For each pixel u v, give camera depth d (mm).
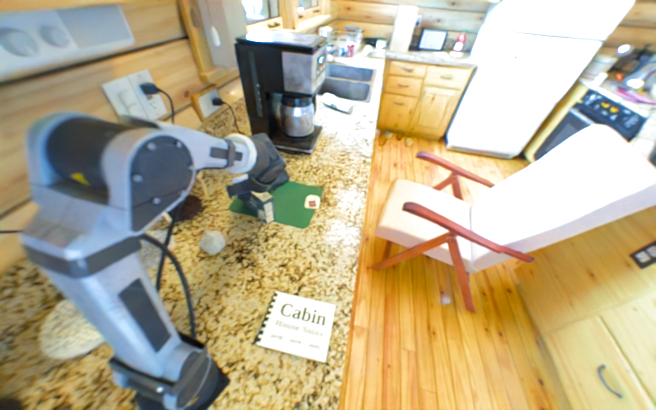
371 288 1487
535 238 994
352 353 1222
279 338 437
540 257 1355
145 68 600
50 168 172
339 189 772
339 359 426
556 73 2054
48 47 236
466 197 2198
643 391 809
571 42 1898
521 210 1099
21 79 407
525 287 1422
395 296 1458
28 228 158
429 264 1642
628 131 1653
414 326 1338
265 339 435
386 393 1110
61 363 398
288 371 409
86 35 264
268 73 718
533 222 1013
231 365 410
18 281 414
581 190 899
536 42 1943
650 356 806
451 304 1443
